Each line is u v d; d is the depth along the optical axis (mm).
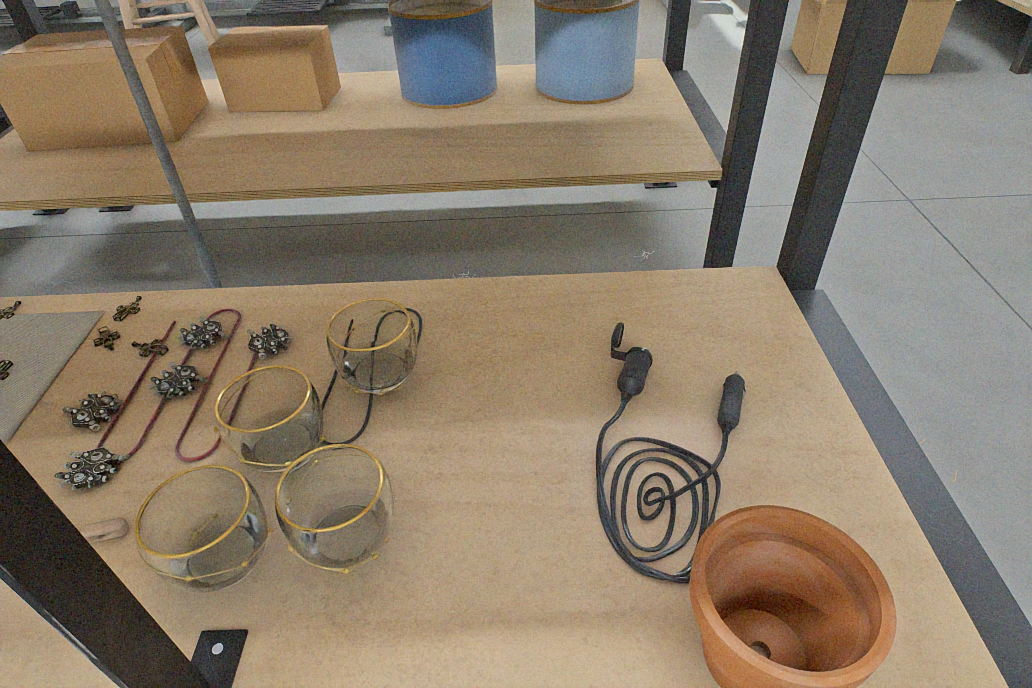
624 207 1559
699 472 594
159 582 537
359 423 662
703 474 584
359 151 1151
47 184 1104
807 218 760
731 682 428
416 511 579
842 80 658
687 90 1351
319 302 819
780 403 658
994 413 1027
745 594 483
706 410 655
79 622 339
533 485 595
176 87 1225
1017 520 883
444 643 489
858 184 1595
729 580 468
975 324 1188
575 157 1097
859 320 1210
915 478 605
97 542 569
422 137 1185
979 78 2076
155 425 671
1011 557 843
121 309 816
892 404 675
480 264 1402
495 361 723
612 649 481
